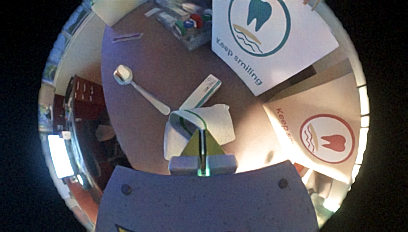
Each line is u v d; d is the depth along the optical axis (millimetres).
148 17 255
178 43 228
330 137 51
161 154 206
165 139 197
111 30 278
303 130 105
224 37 146
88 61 613
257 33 87
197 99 187
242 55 146
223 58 210
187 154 65
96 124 1007
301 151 122
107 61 246
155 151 208
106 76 238
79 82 603
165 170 203
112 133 1062
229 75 213
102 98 1060
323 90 52
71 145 396
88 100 749
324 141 63
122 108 222
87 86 770
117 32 265
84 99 675
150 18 253
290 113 126
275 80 123
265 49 97
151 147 209
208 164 55
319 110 66
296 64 72
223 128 156
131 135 214
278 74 109
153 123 213
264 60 114
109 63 244
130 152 211
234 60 177
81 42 307
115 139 1150
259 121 201
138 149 210
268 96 204
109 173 914
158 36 236
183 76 218
